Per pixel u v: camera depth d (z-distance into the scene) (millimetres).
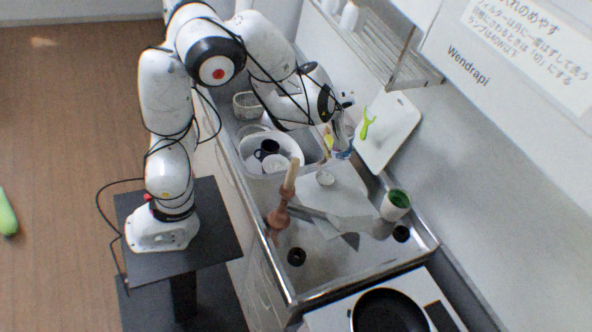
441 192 1202
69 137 2302
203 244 1182
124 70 2812
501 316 1080
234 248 1193
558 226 882
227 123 1758
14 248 1796
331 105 1046
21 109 2379
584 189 309
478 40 371
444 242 1232
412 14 678
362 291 1115
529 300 988
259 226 1196
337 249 1199
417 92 1212
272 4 1743
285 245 1174
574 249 858
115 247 1895
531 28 322
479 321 1136
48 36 2918
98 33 3060
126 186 2146
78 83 2630
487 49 364
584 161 305
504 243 1026
